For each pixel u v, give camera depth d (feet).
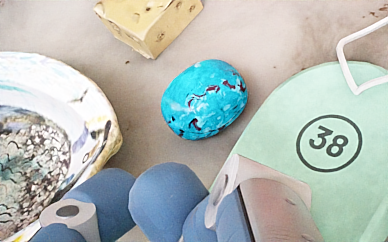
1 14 1.218
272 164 0.772
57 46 1.112
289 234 0.342
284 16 0.967
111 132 0.805
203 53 0.984
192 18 1.030
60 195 0.869
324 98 0.795
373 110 0.762
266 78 0.916
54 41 1.122
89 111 0.857
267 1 0.996
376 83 0.759
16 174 0.957
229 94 0.838
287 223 0.357
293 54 0.922
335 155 0.752
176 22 1.007
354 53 0.886
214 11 1.024
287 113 0.800
